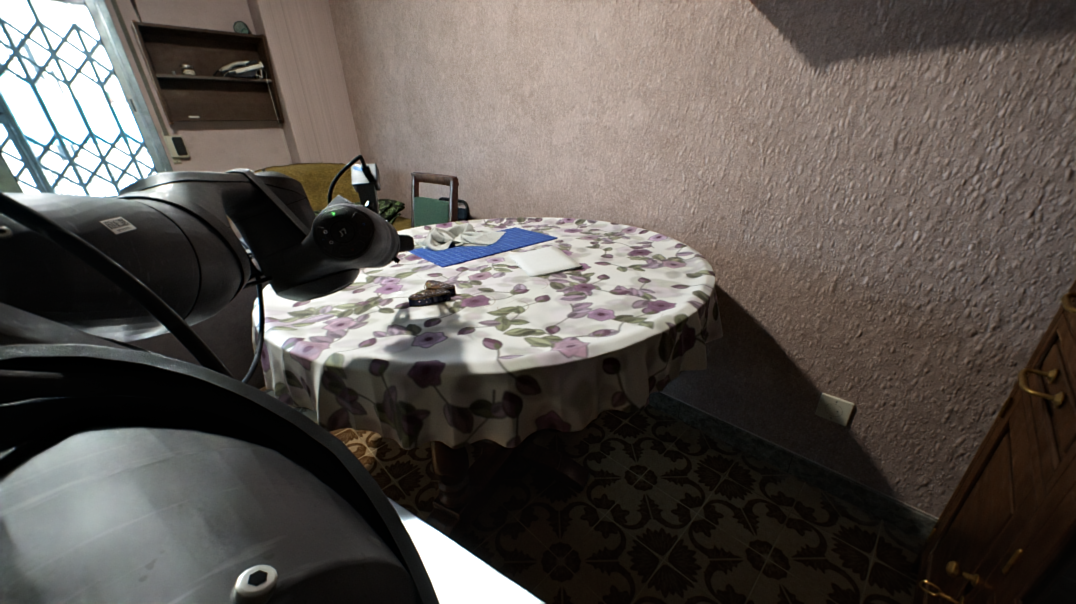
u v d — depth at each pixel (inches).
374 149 110.58
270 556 2.98
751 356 51.22
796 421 49.70
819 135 39.06
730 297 50.74
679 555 42.73
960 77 31.52
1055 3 27.47
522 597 16.29
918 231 36.13
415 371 23.50
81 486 3.05
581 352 24.62
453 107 79.21
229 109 101.74
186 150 97.01
